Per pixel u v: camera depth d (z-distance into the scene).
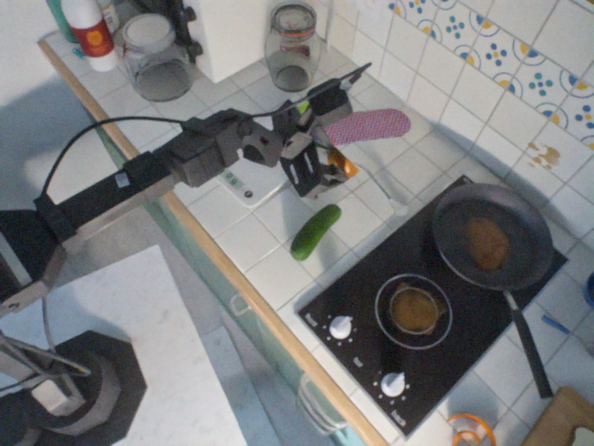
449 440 0.722
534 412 0.747
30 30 1.142
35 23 1.138
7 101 1.232
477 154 1.000
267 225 0.910
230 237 0.894
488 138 0.948
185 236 1.316
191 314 1.726
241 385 1.591
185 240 1.366
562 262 0.882
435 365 0.776
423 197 0.955
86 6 0.962
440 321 0.815
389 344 0.792
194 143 0.477
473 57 0.858
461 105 0.956
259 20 1.029
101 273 0.853
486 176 0.988
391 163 0.998
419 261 0.874
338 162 0.659
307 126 0.565
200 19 0.928
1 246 1.585
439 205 0.891
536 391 0.764
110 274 0.853
